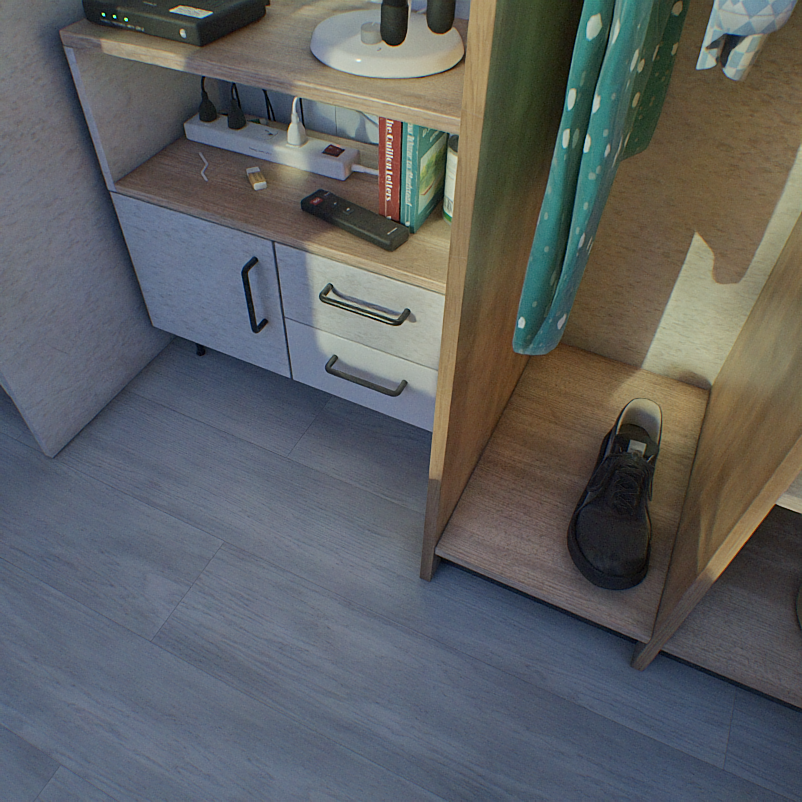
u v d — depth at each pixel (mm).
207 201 986
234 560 1044
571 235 533
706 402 1147
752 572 934
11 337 997
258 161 1065
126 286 1189
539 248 559
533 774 850
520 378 1176
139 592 1005
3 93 851
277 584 1019
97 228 1080
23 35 847
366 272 914
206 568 1034
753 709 905
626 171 971
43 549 1048
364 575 1032
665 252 1030
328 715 894
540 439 1086
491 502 1005
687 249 1010
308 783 838
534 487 1024
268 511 1104
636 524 919
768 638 870
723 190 928
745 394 847
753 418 754
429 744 872
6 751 851
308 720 889
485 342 782
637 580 895
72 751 854
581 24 440
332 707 901
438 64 765
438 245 923
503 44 474
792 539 970
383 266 892
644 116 825
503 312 822
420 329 942
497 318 800
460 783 842
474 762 859
